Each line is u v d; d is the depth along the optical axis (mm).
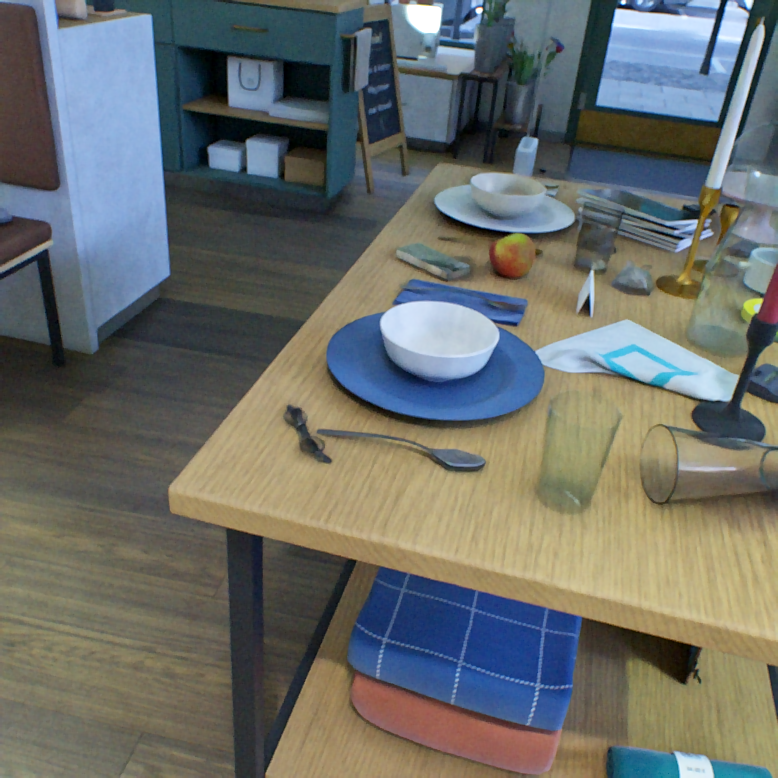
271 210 3663
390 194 4017
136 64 2328
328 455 808
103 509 1819
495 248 1223
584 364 1017
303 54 3311
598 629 1340
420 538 712
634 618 673
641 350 1068
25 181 2111
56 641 1494
